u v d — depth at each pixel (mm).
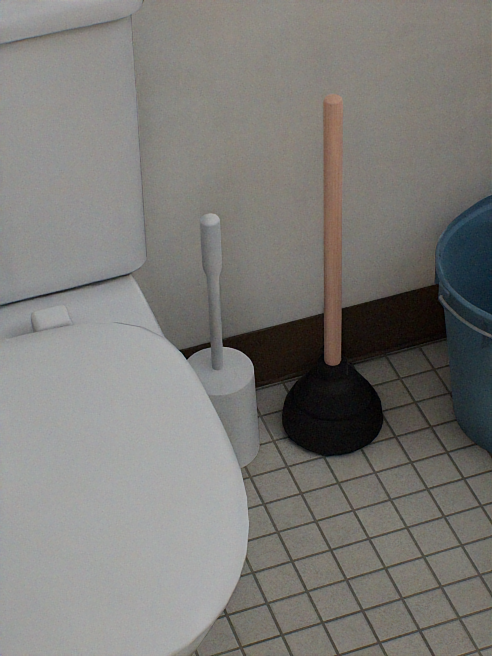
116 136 1690
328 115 1872
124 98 1666
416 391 2248
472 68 2053
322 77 1982
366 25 1957
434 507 2082
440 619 1944
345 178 2094
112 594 1410
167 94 1921
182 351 2179
